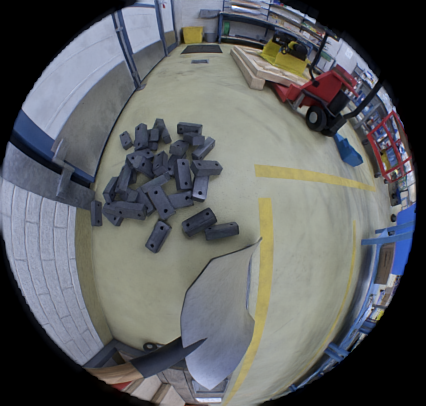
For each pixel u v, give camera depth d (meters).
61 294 0.150
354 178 0.538
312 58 1.011
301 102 0.547
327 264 0.415
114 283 0.394
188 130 0.520
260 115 0.601
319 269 0.412
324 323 0.302
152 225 0.461
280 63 0.579
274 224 0.466
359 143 0.669
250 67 0.613
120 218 0.442
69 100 0.180
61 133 0.213
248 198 0.489
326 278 0.395
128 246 0.439
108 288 0.384
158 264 0.427
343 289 0.357
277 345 0.305
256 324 0.361
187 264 0.431
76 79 0.145
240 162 0.524
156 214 0.471
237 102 0.624
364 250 0.406
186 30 0.851
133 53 0.396
